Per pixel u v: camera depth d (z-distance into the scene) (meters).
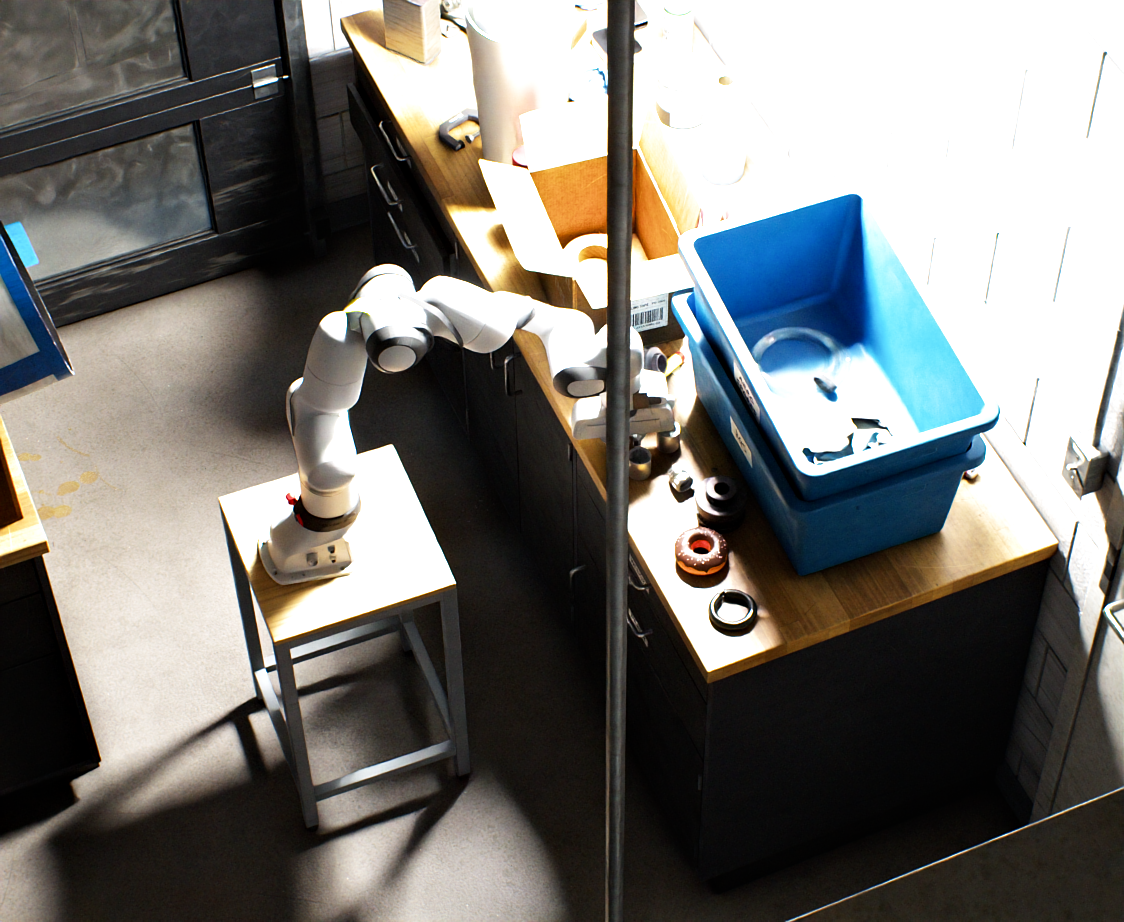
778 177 5.404
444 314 4.497
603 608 5.254
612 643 0.944
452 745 5.386
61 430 6.142
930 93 4.677
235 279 6.464
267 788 5.477
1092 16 4.016
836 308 4.916
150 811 5.443
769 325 4.888
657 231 5.105
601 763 5.510
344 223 6.571
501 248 5.275
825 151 5.250
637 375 4.719
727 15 5.534
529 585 5.824
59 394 6.218
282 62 6.082
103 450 6.100
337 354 4.527
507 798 5.454
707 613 4.662
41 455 6.092
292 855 5.369
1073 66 4.127
